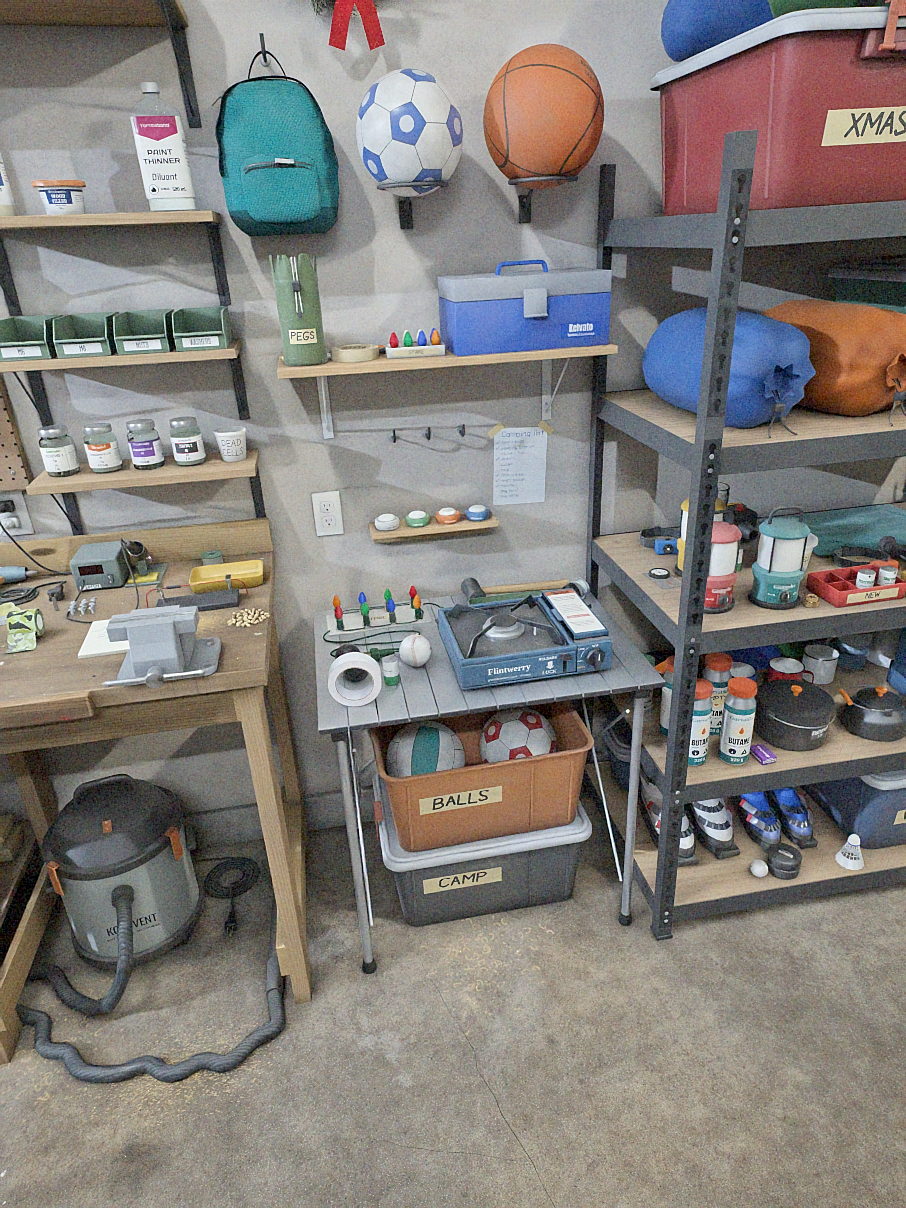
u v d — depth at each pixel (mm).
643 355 1769
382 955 1956
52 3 1359
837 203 1349
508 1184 1485
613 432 2033
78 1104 1663
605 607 2254
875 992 1813
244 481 1913
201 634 1555
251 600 1692
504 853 1921
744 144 1215
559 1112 1598
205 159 1623
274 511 1958
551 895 2061
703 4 1436
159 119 1478
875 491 2253
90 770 2174
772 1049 1699
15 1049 1783
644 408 1766
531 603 1850
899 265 1789
